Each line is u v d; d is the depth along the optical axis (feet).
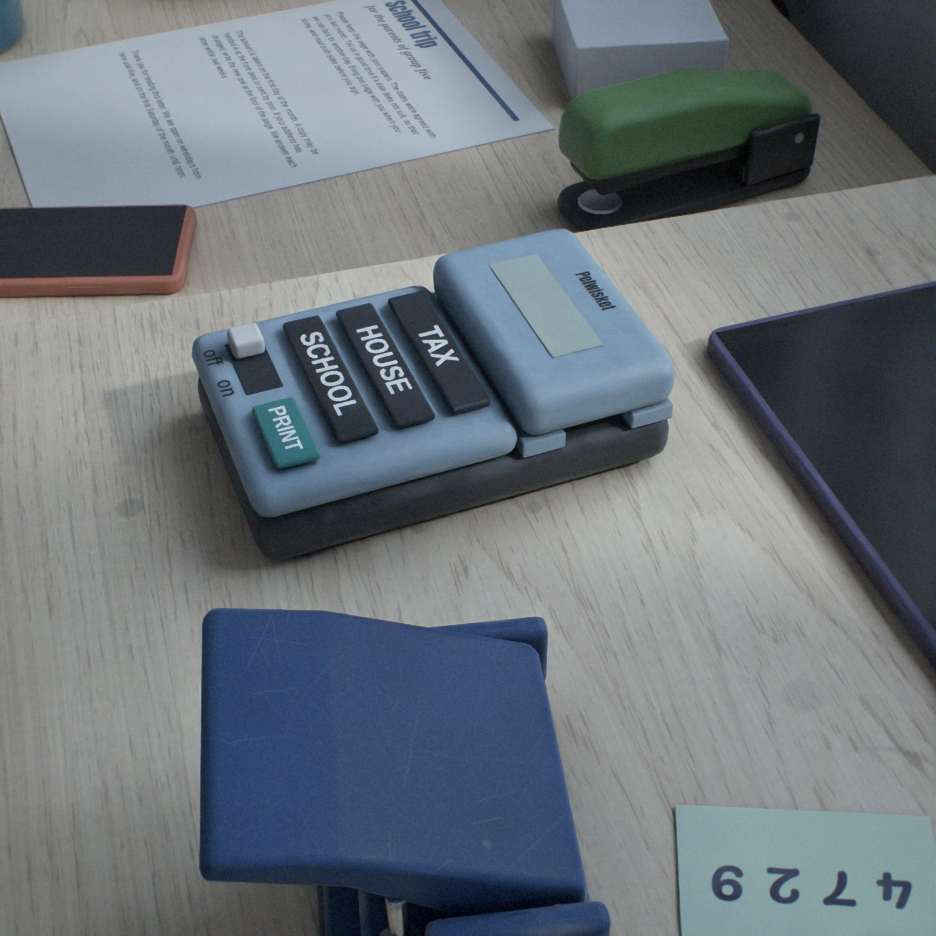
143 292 2.421
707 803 1.461
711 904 1.373
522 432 1.723
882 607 1.650
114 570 1.699
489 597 1.665
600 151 2.415
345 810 1.166
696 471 1.816
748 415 1.894
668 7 2.901
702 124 2.481
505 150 2.758
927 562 1.656
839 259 2.149
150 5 3.216
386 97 2.902
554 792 1.262
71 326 2.042
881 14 3.275
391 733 1.243
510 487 1.744
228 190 2.656
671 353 1.989
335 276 2.125
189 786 1.479
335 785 1.181
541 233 1.916
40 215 2.542
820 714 1.541
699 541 1.728
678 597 1.663
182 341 2.015
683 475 1.811
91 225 2.519
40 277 2.410
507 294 1.813
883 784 1.476
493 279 1.837
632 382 1.710
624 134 2.413
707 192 2.586
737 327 1.979
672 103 2.439
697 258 2.153
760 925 1.357
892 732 1.523
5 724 1.538
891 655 1.599
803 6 3.631
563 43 2.932
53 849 1.427
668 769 1.491
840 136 2.788
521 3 3.211
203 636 1.284
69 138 2.795
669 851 1.421
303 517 1.660
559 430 1.725
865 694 1.560
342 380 1.730
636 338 1.747
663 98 2.443
